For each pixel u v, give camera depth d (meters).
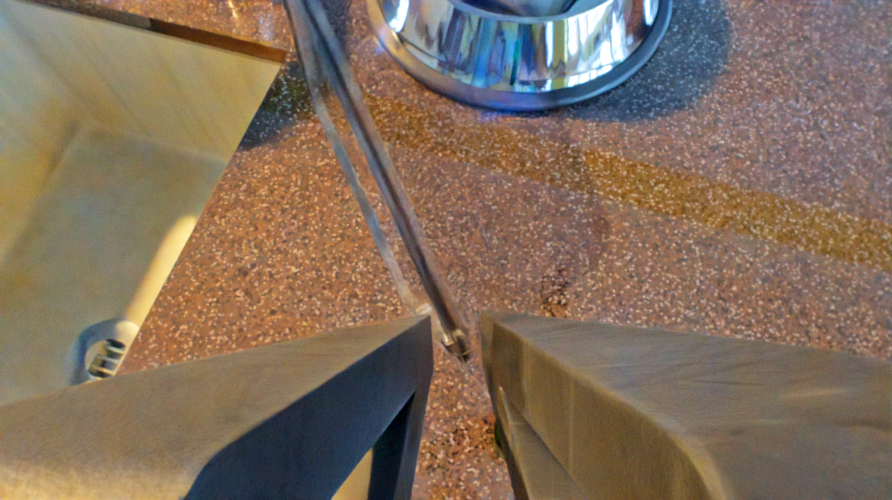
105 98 0.594
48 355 0.561
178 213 0.619
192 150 0.635
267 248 0.362
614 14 0.378
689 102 0.401
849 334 0.334
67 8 0.466
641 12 0.397
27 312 0.577
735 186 0.374
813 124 0.392
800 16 0.430
